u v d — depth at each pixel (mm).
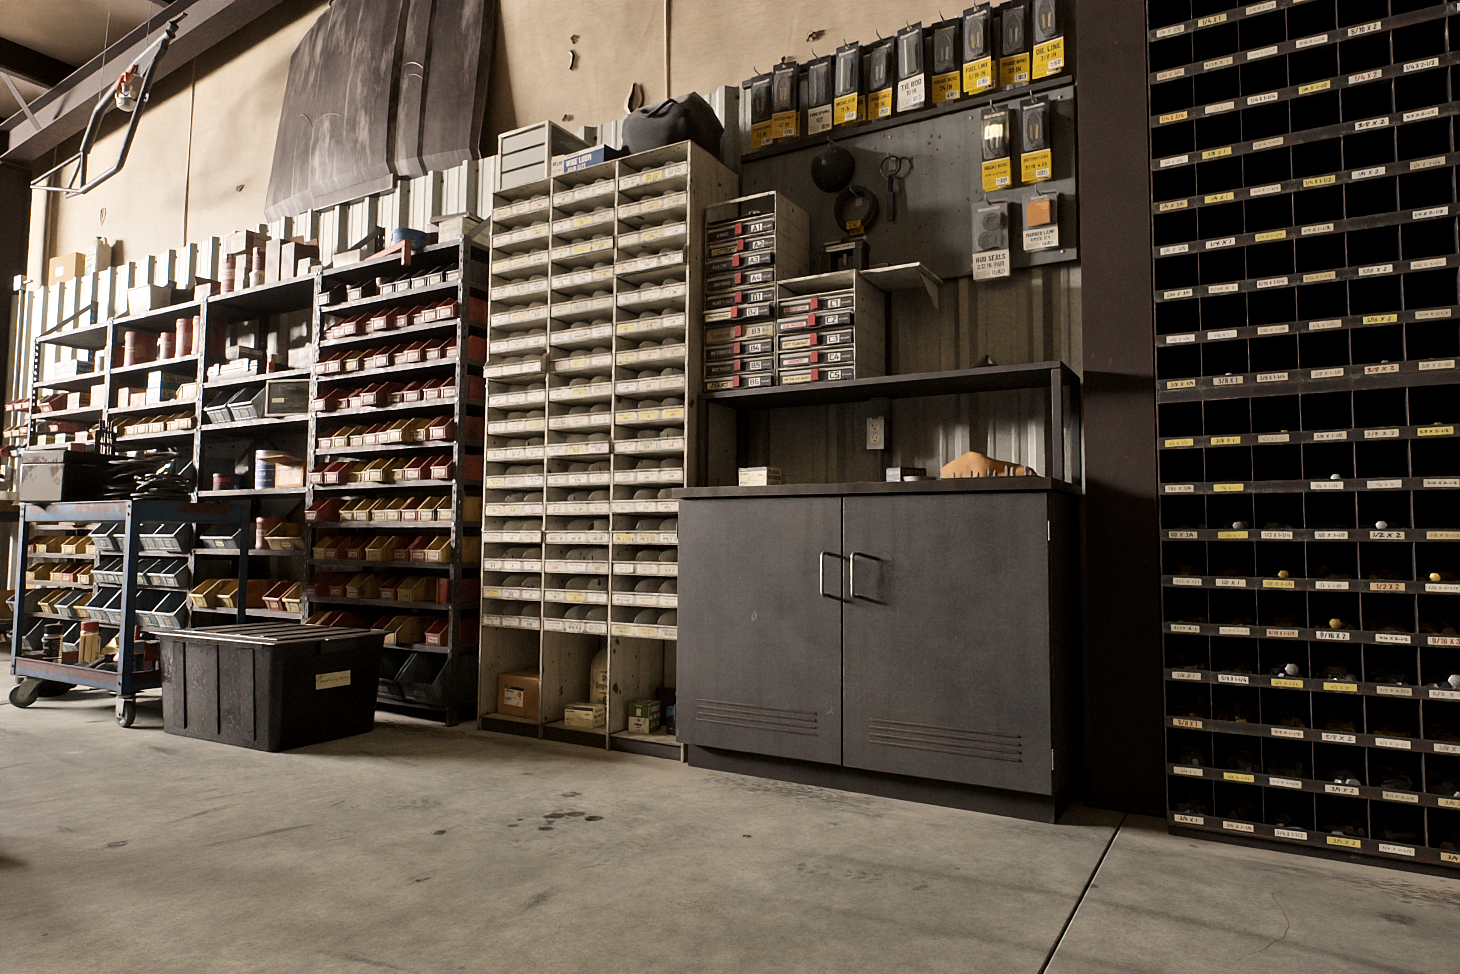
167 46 4961
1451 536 1949
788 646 2630
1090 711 2462
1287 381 2125
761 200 3258
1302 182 2132
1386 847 1972
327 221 4643
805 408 3166
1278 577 2174
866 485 2517
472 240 3628
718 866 1970
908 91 2938
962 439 2844
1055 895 1821
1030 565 2295
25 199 6551
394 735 3268
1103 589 2465
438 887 1838
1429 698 1952
